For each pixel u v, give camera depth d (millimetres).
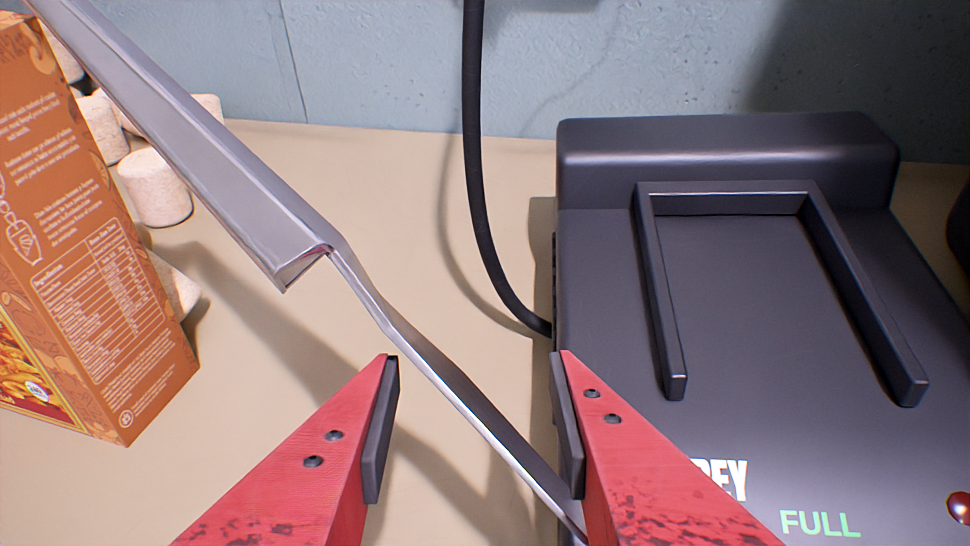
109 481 207
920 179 324
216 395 232
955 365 172
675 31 321
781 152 223
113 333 201
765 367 175
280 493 82
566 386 112
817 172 223
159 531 193
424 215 313
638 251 216
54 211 174
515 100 360
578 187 233
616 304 197
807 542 151
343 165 351
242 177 119
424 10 337
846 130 230
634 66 336
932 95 319
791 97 332
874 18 302
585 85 347
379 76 366
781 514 153
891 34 305
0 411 230
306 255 117
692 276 204
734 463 158
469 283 274
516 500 197
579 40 333
